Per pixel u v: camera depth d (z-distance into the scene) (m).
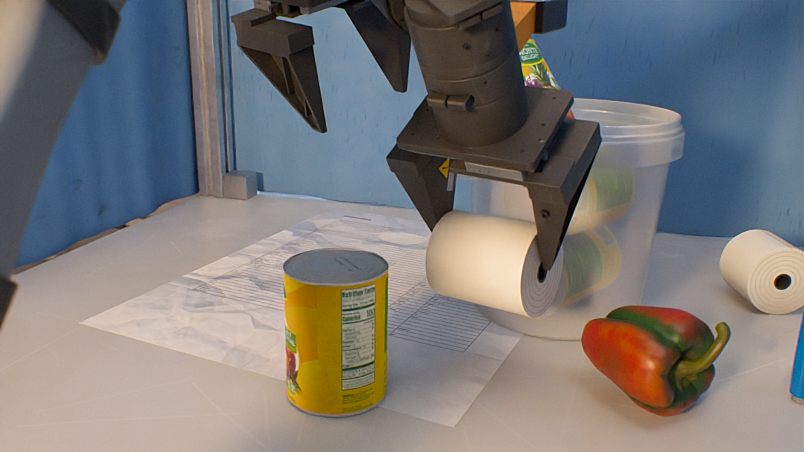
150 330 0.640
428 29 0.406
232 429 0.494
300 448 0.474
